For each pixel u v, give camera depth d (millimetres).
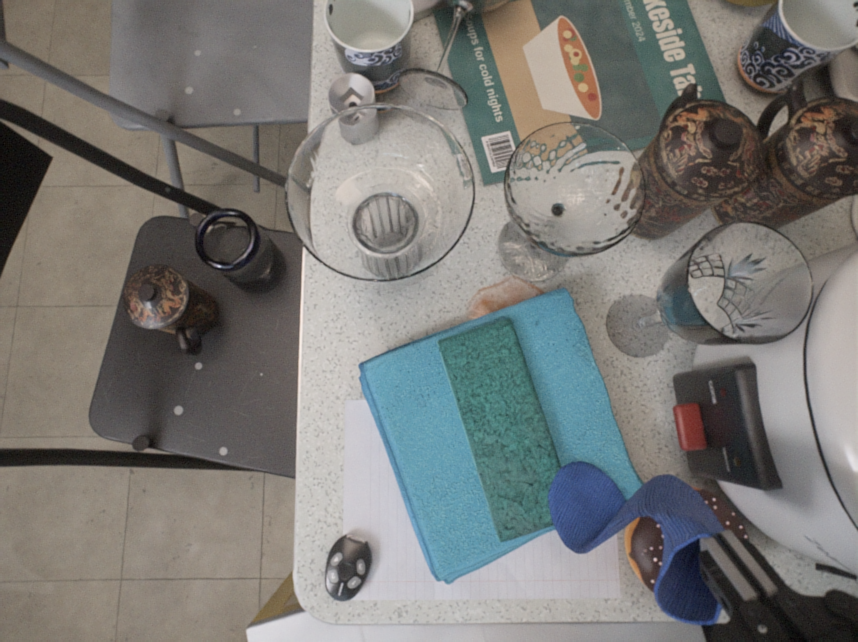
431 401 489
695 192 424
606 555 494
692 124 424
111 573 1181
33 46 1405
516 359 487
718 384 420
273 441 789
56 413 1240
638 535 465
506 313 504
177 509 1205
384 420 484
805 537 390
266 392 801
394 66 524
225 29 907
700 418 445
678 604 316
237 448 787
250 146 1358
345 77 525
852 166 418
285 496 1211
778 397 370
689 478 507
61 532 1195
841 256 375
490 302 535
